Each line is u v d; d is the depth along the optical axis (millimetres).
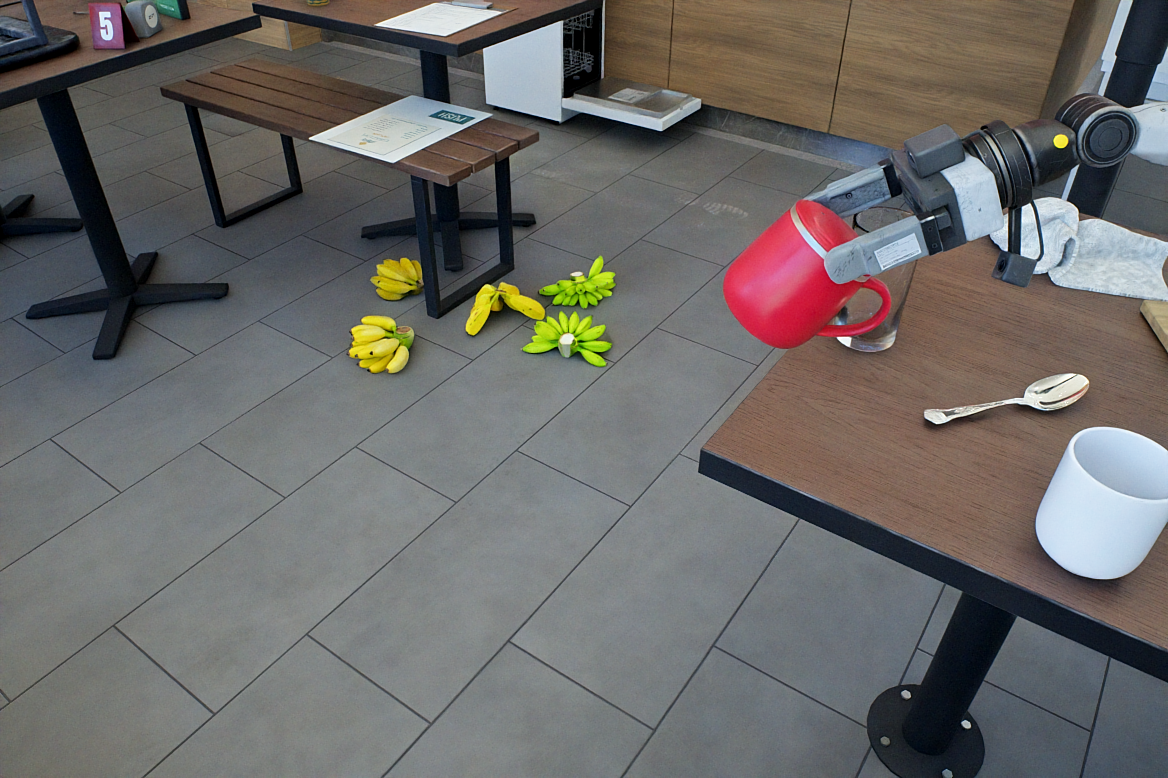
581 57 3590
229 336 2263
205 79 2595
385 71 4078
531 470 1858
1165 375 871
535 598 1583
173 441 1924
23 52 1698
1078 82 3541
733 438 788
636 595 1590
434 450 1908
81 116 3624
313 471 1850
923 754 1328
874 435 792
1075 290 1007
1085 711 1390
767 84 3204
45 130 3497
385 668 1459
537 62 3369
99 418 1987
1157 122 602
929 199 613
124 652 1473
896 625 1535
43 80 1640
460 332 2283
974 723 1370
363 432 1955
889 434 794
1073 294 1000
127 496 1782
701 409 2029
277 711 1389
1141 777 1294
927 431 797
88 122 3564
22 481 1813
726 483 781
